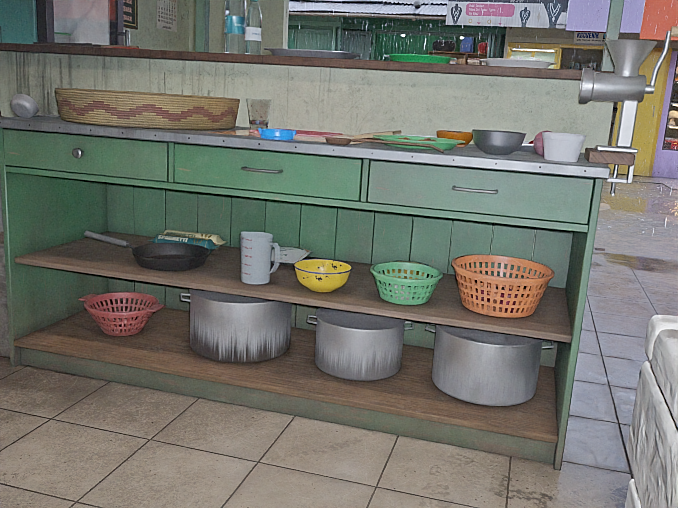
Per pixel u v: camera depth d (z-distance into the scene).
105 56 2.693
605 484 1.869
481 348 2.034
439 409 2.032
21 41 3.110
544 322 1.965
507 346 2.018
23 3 3.069
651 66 11.125
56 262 2.283
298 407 2.143
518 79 2.293
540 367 2.413
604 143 2.260
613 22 2.218
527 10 10.951
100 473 1.771
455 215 1.859
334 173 1.924
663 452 0.349
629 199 8.422
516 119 2.321
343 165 1.912
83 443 1.913
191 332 2.351
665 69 11.216
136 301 2.846
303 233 2.583
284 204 2.581
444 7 11.917
